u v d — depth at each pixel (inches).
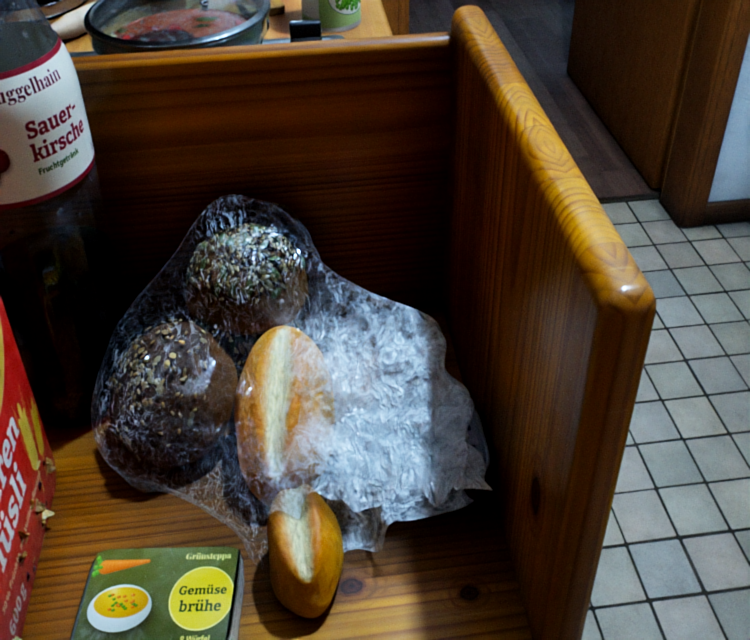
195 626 15.82
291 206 22.22
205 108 20.35
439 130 21.52
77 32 34.55
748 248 83.30
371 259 23.52
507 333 16.74
